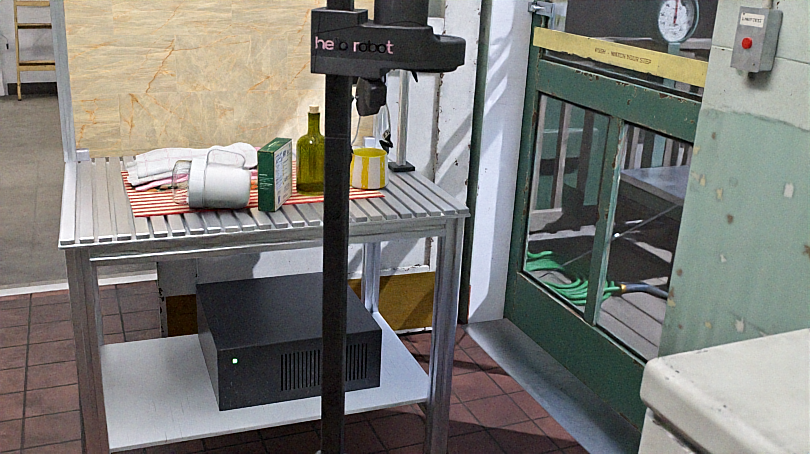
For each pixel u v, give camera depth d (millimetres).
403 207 1742
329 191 1298
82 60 1921
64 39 1864
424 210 1729
